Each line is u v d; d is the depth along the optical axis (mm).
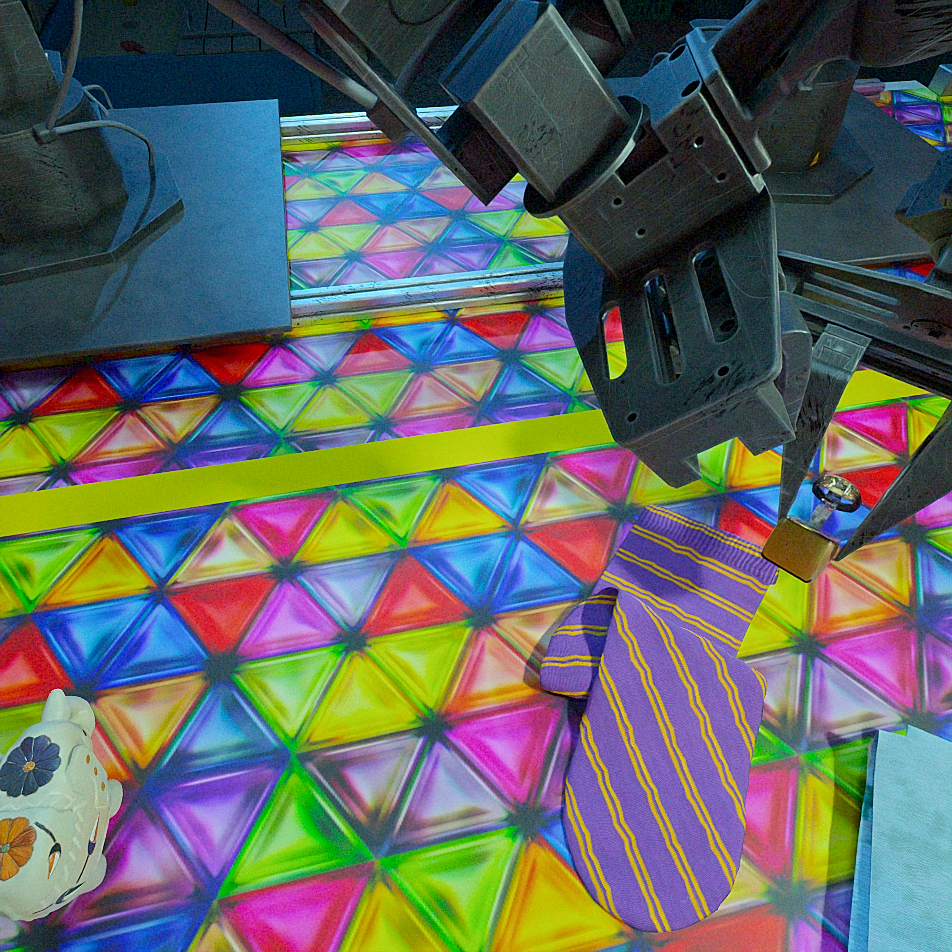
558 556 361
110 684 309
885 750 284
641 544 363
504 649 326
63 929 250
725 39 151
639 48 3353
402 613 337
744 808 282
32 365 446
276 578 348
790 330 190
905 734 304
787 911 259
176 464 395
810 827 279
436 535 367
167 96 2608
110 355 455
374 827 274
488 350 469
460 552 361
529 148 161
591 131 162
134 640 324
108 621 330
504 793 284
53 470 390
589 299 200
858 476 403
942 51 132
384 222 573
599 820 276
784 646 331
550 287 505
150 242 498
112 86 2539
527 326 487
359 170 631
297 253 539
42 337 426
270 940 249
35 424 412
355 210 584
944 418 280
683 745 293
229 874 262
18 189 453
